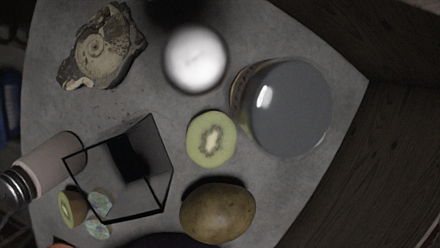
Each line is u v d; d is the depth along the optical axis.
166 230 0.250
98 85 0.158
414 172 0.118
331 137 0.227
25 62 0.154
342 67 0.197
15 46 0.789
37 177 0.120
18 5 0.267
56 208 0.224
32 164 0.120
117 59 0.152
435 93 0.110
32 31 0.144
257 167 0.229
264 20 0.174
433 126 0.108
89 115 0.187
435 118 0.107
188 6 0.163
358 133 0.205
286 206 0.257
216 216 0.166
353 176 0.193
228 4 0.166
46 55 0.157
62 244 0.238
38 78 0.164
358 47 0.152
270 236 0.276
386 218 0.132
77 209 0.186
